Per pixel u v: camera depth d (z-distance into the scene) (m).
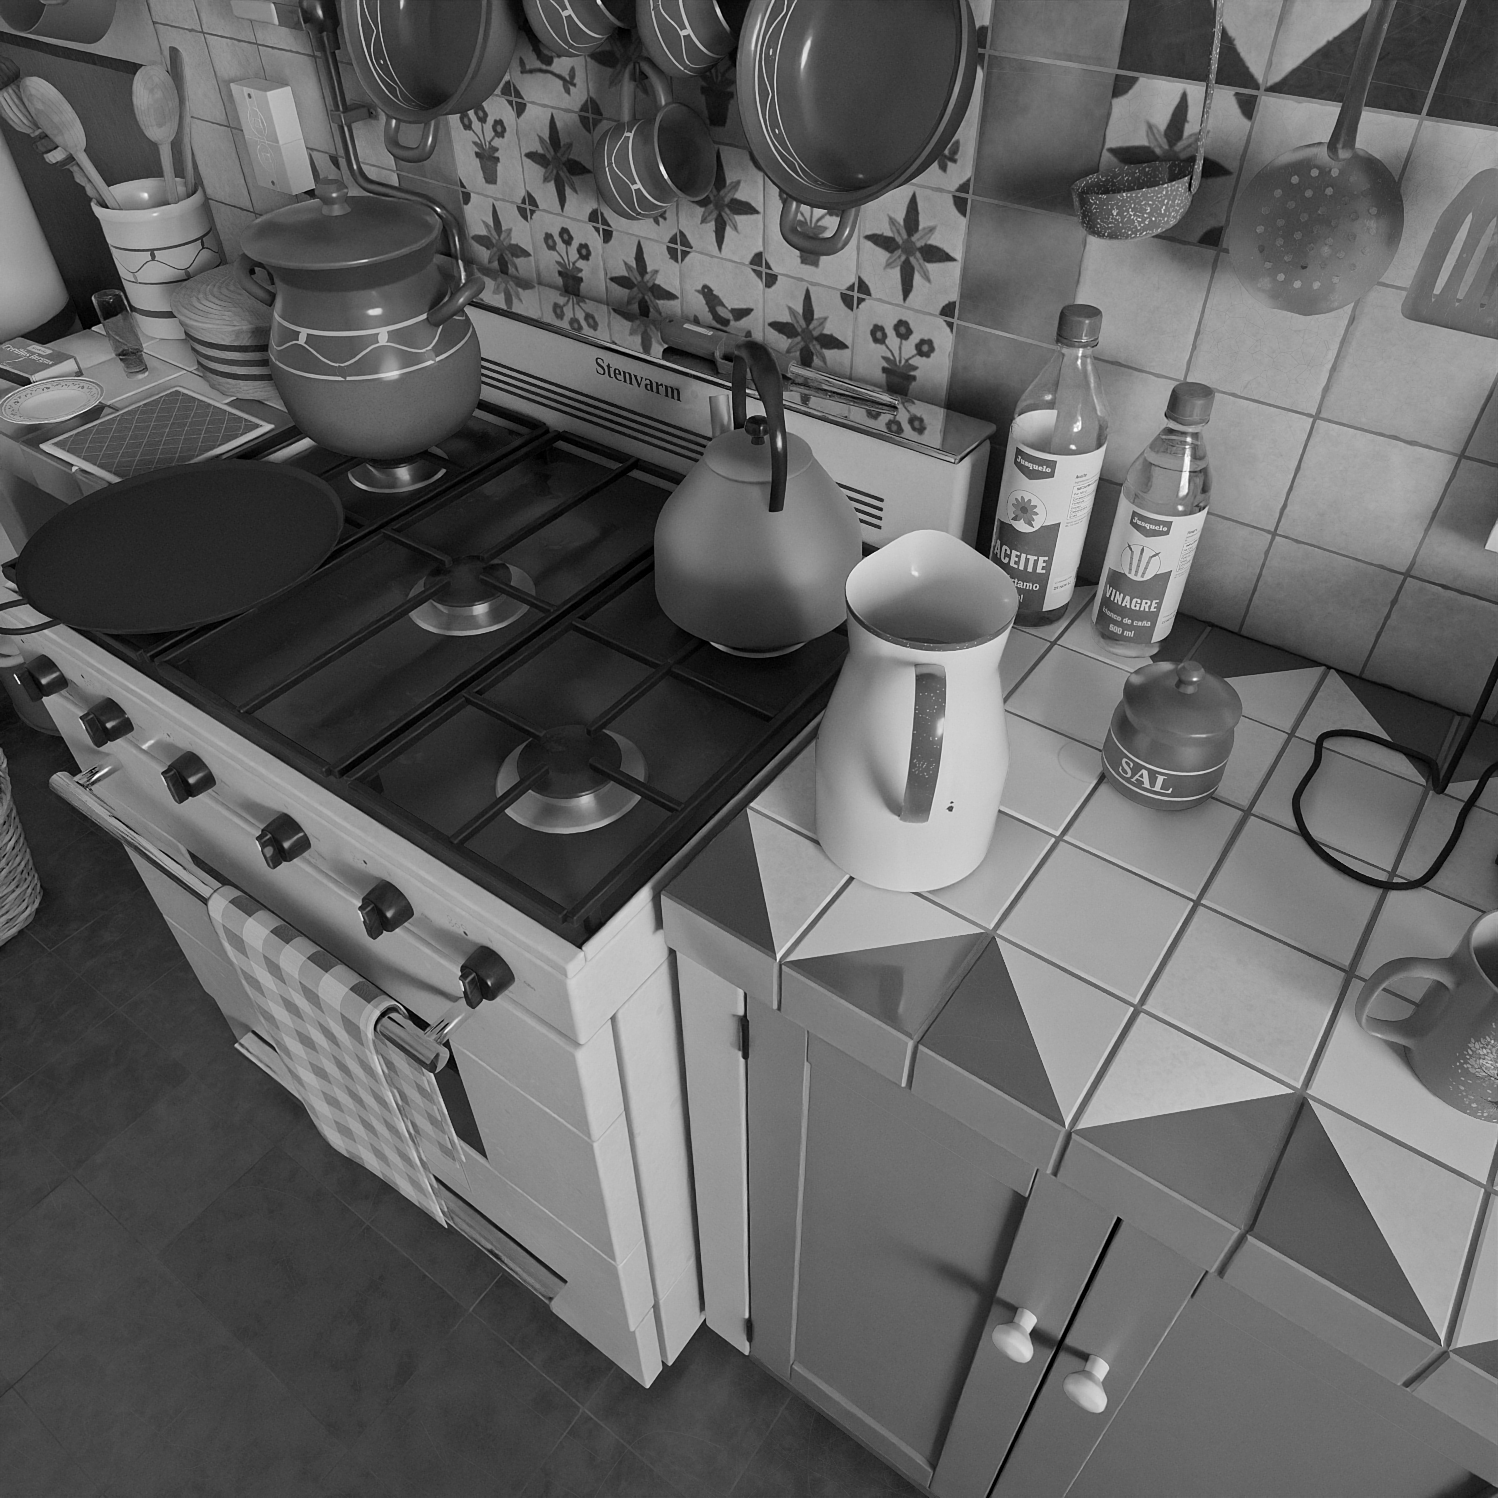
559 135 1.175
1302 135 0.795
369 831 0.884
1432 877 0.824
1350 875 0.826
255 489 1.195
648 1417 1.389
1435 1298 0.615
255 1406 1.400
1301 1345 0.690
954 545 0.764
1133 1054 0.724
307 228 1.087
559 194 1.219
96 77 1.594
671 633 1.077
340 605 1.112
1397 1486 0.726
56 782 1.125
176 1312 1.481
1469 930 0.668
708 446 0.977
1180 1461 0.880
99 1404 1.403
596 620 1.092
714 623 0.986
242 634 1.079
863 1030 0.761
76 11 1.399
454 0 1.134
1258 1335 0.711
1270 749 0.927
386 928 0.901
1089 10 0.829
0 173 1.615
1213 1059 0.721
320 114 1.367
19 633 0.996
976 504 1.073
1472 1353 0.595
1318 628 0.990
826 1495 1.329
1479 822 0.868
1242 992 0.757
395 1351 1.445
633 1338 1.265
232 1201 1.588
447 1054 0.913
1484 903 0.811
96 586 1.069
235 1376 1.425
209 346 1.336
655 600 1.115
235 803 1.022
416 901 0.891
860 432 1.040
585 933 0.821
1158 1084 0.708
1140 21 0.814
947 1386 1.068
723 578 0.956
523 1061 0.942
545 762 0.916
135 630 1.008
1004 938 0.793
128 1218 1.572
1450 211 0.724
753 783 0.920
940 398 1.083
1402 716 0.956
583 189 1.196
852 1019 0.762
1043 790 0.894
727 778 0.896
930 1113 0.794
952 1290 0.947
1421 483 0.876
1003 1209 0.823
